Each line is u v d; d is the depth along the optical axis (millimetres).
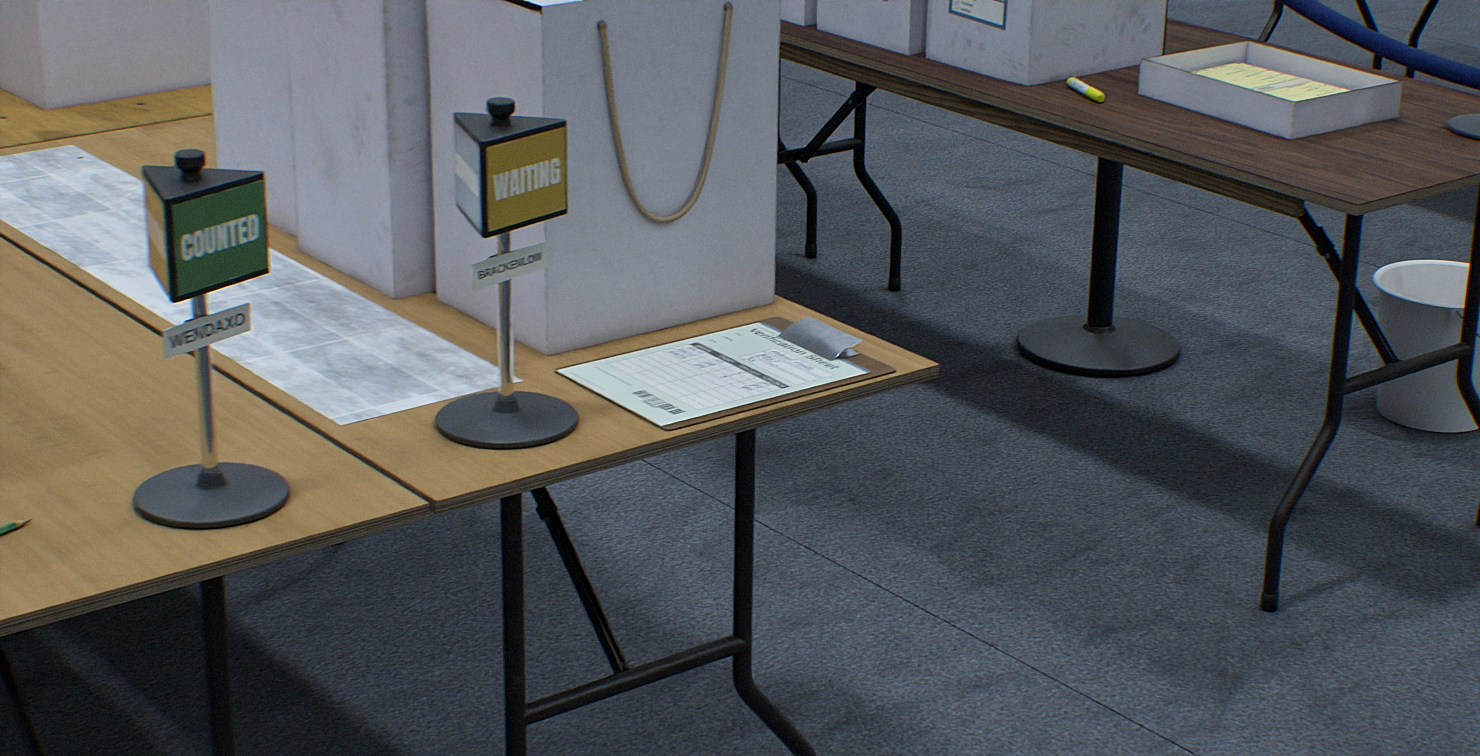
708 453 4566
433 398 2826
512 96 2902
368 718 3615
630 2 2884
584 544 4187
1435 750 3574
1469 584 4094
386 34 3024
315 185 3247
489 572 4080
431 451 2682
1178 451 4611
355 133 3131
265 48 3333
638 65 2917
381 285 3162
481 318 3067
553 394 2845
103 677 3720
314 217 3269
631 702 3672
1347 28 4425
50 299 3125
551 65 2843
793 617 3943
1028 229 5880
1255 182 3745
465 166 2650
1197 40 4563
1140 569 4129
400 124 3073
